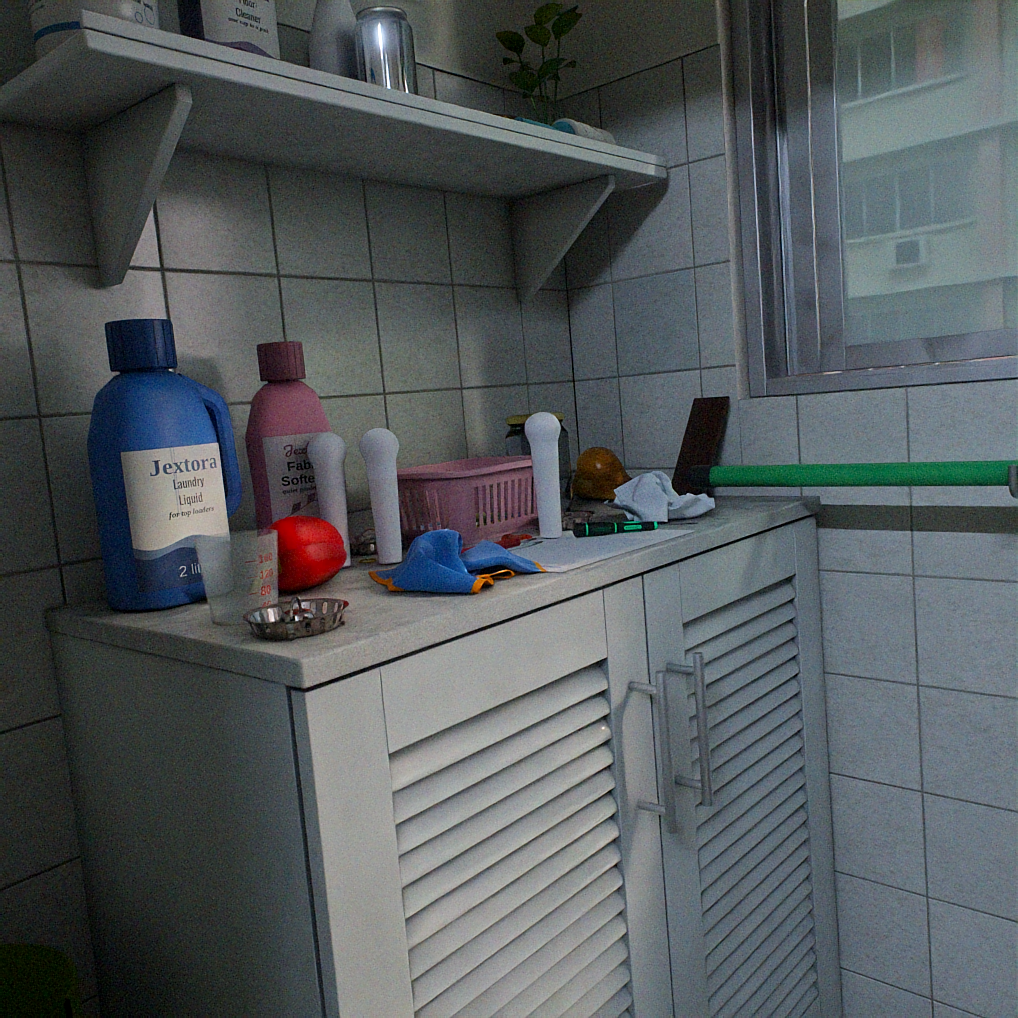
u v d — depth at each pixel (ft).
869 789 4.397
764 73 4.524
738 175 4.524
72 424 3.155
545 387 5.010
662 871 3.363
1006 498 3.841
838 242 4.294
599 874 3.095
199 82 2.767
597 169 4.243
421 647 2.449
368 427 4.105
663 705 3.107
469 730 2.658
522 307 4.864
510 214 4.786
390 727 2.397
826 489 4.330
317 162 3.733
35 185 3.063
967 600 3.994
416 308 4.310
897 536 4.148
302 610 2.515
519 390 4.852
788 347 4.723
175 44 2.646
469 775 2.633
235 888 2.529
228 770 2.469
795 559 4.156
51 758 3.118
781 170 4.637
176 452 2.907
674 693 3.413
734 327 4.526
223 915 2.592
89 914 3.204
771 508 4.008
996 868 4.073
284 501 3.362
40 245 3.075
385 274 4.169
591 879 3.062
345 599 2.822
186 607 2.911
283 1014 2.452
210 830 2.576
